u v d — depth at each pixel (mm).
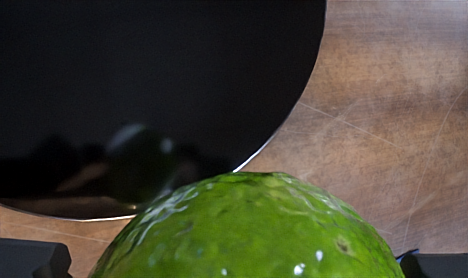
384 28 205
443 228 241
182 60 163
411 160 224
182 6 159
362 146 210
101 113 156
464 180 243
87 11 146
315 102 197
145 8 154
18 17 138
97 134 157
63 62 147
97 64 152
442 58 223
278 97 181
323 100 198
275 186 51
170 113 166
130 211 167
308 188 55
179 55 162
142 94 160
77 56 149
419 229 234
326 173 205
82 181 158
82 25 147
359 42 201
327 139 202
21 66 142
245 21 169
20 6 137
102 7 148
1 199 148
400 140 219
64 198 157
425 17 214
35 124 148
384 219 223
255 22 171
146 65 159
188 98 167
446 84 227
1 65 139
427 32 216
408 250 233
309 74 184
